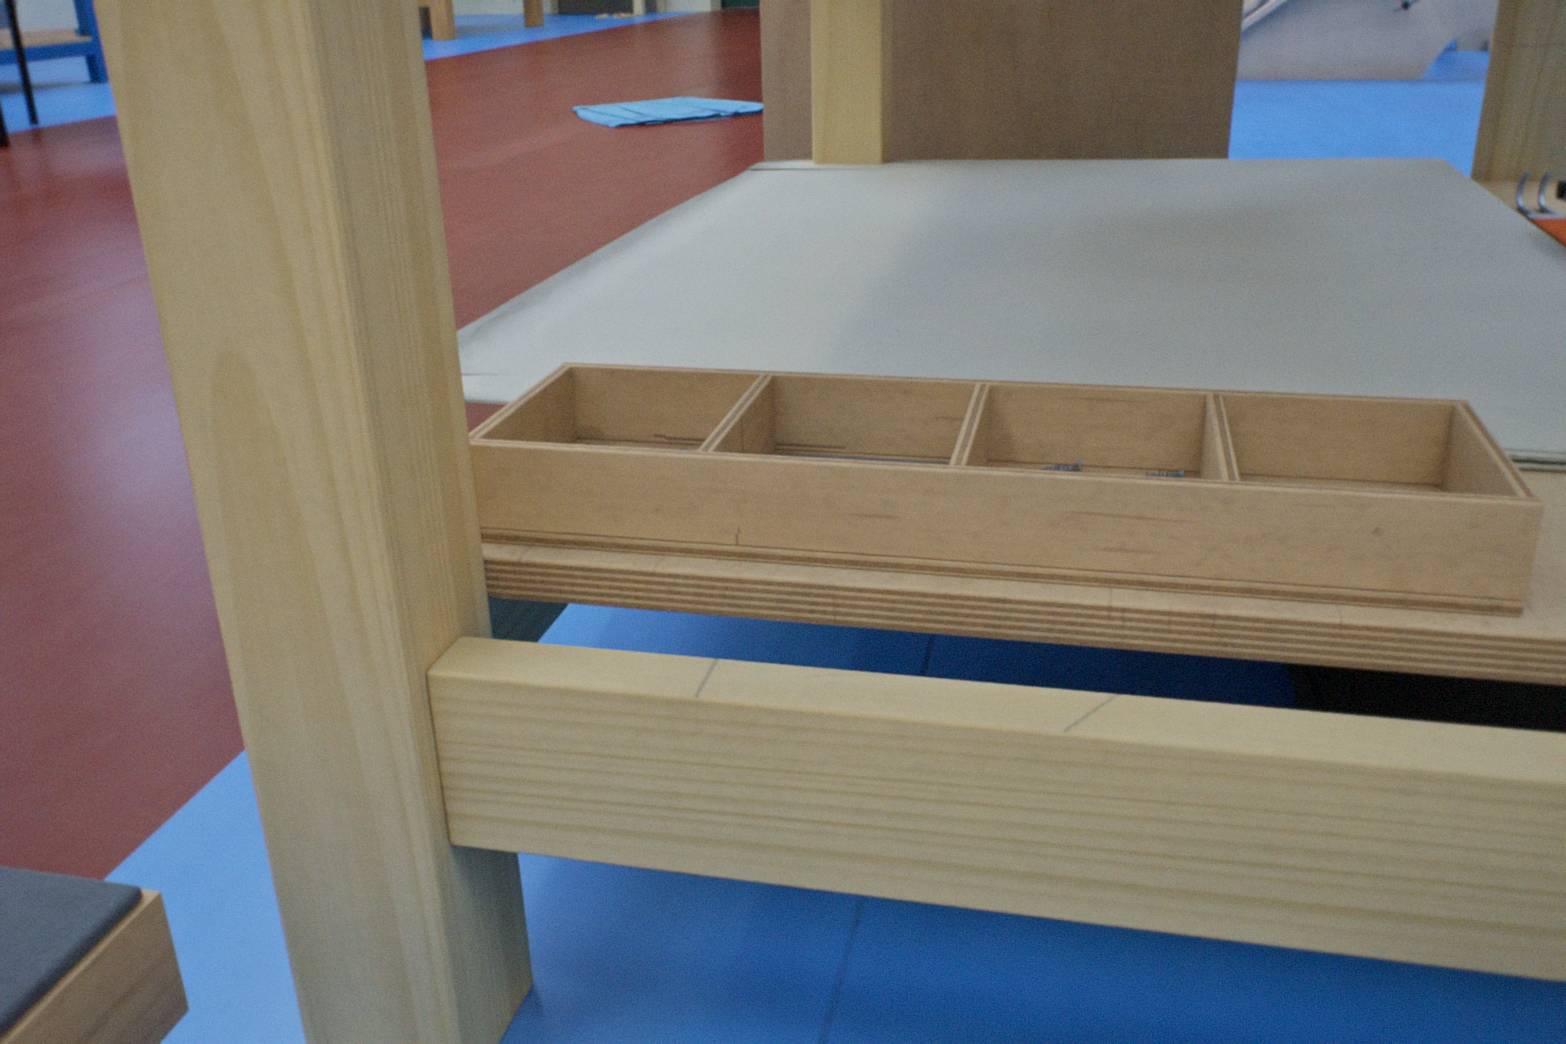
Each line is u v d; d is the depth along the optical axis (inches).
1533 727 27.79
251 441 17.16
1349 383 25.89
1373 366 26.82
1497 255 35.68
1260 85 158.53
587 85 178.27
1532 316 29.97
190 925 24.88
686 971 23.46
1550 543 19.79
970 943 23.95
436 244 18.10
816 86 52.13
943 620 19.02
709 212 44.45
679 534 19.91
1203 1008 22.37
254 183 15.79
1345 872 16.62
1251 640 18.13
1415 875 16.43
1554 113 47.05
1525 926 16.36
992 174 49.74
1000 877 17.74
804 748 17.65
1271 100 144.00
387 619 17.74
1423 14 158.08
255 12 15.01
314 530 17.46
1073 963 23.43
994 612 18.80
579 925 24.64
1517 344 28.00
